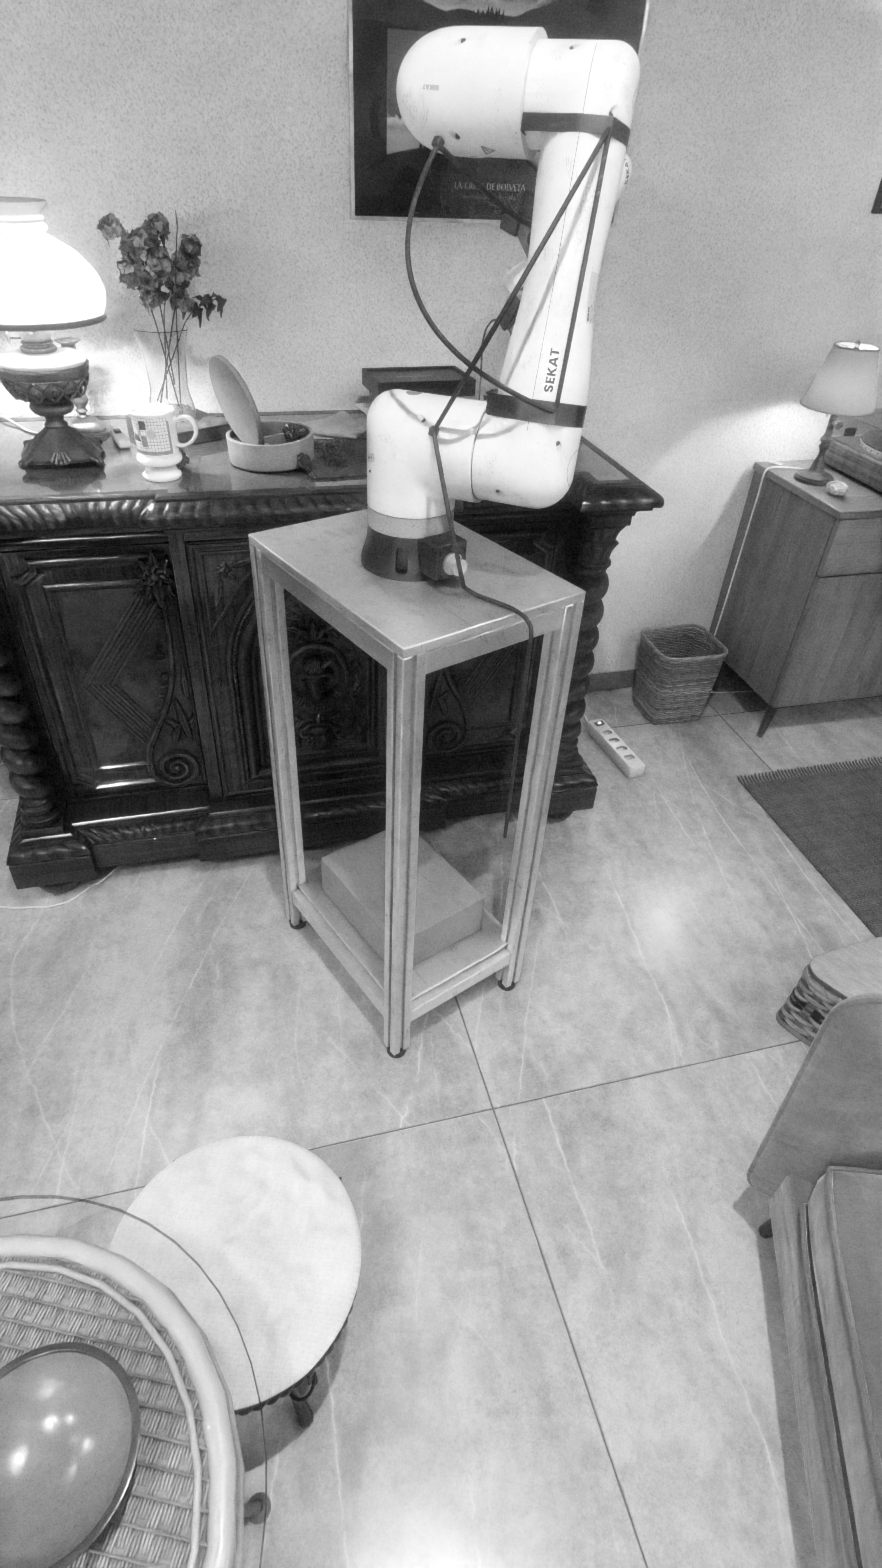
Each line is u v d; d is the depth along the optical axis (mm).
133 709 1887
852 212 2126
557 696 1366
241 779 1997
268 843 2059
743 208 2055
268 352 1987
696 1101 1661
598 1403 1256
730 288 2167
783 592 2427
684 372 2274
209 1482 786
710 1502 1170
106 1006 1779
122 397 1968
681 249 2078
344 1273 1115
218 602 1711
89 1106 1598
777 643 2483
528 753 1465
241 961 1890
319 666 1818
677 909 2076
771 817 2374
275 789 1721
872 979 1682
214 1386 842
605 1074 1700
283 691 1562
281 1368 1025
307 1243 1138
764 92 1914
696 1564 1118
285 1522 1134
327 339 2002
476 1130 1593
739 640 2665
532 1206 1484
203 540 1634
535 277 1038
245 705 1851
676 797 2433
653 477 2445
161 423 1548
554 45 946
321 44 1670
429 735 2127
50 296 1422
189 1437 810
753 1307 1369
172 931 1951
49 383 1540
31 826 1895
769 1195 1347
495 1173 1528
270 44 1650
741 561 2603
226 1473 788
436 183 1852
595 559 1850
